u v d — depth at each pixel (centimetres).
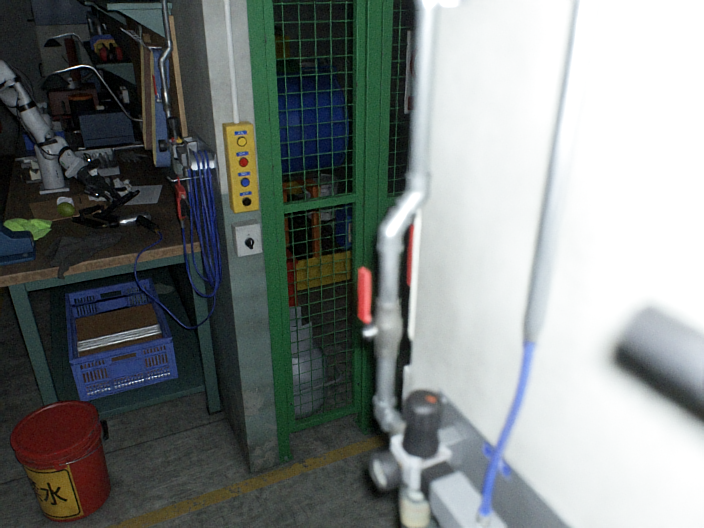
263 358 204.9
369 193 199.6
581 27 37.8
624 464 47.3
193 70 176.1
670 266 40.0
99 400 239.3
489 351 61.9
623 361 45.4
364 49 178.5
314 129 320.7
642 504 46.4
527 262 53.6
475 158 57.7
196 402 262.8
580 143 45.2
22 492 216.1
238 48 158.3
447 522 61.3
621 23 39.8
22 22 583.0
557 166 42.1
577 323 49.2
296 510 209.8
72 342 241.1
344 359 292.8
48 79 269.3
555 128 41.6
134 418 253.0
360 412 244.4
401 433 71.1
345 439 242.2
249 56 160.5
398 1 745.6
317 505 211.9
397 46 770.7
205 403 262.2
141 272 342.6
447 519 61.2
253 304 194.0
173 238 219.9
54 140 228.6
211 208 185.7
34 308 336.1
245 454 227.3
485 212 57.9
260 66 166.0
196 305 230.8
